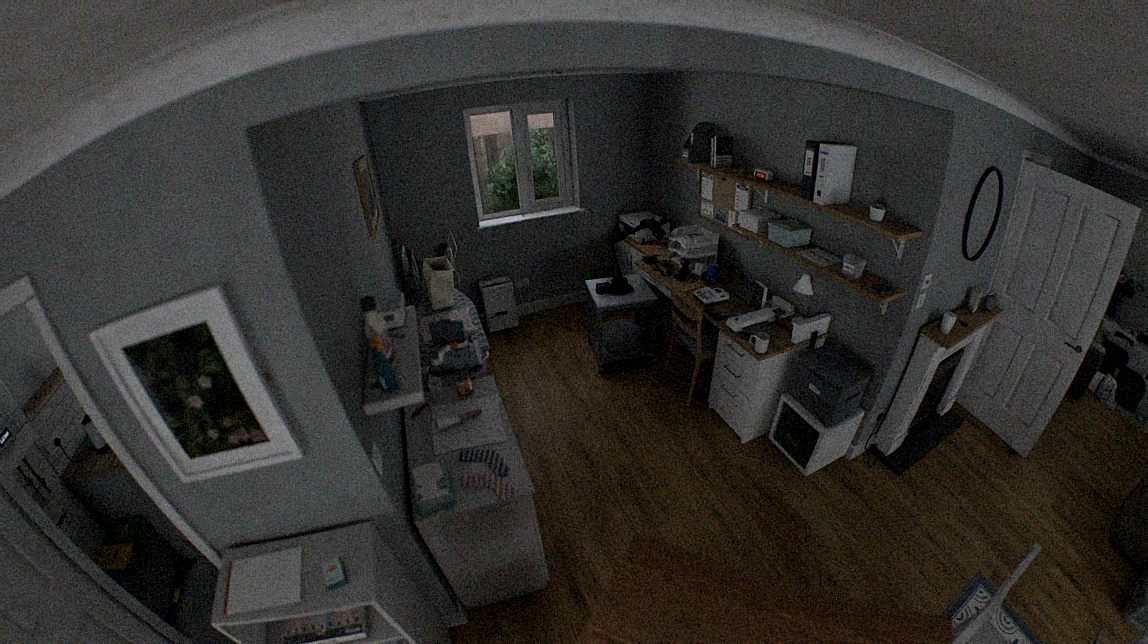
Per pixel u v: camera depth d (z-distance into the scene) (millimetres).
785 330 2510
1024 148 1641
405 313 1778
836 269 2088
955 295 2006
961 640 868
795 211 2484
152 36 382
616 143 3848
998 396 2267
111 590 1139
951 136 1332
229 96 623
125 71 445
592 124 3683
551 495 2519
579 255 4339
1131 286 2320
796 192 2233
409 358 1476
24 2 121
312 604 1011
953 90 1201
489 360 3802
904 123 1551
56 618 732
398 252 3712
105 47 317
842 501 2193
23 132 370
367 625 1227
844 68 1017
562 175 4039
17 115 299
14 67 190
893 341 1982
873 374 2164
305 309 931
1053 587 1215
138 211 643
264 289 845
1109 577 1027
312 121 1236
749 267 3091
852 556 1879
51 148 463
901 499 2101
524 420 3111
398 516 1334
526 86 3328
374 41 679
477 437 1789
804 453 2356
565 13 755
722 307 2811
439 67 748
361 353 1445
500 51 768
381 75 719
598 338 3323
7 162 397
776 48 930
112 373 745
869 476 2302
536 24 758
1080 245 1424
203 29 466
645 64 870
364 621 1216
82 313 666
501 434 1793
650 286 3738
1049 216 1615
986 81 1131
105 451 1644
